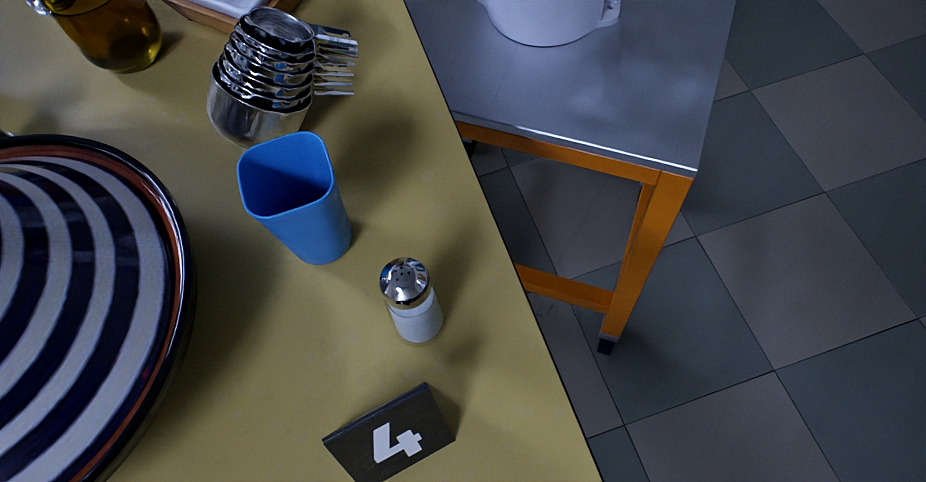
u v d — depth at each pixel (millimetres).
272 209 474
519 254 1318
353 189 533
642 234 792
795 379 1153
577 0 703
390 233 510
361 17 630
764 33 1553
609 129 679
